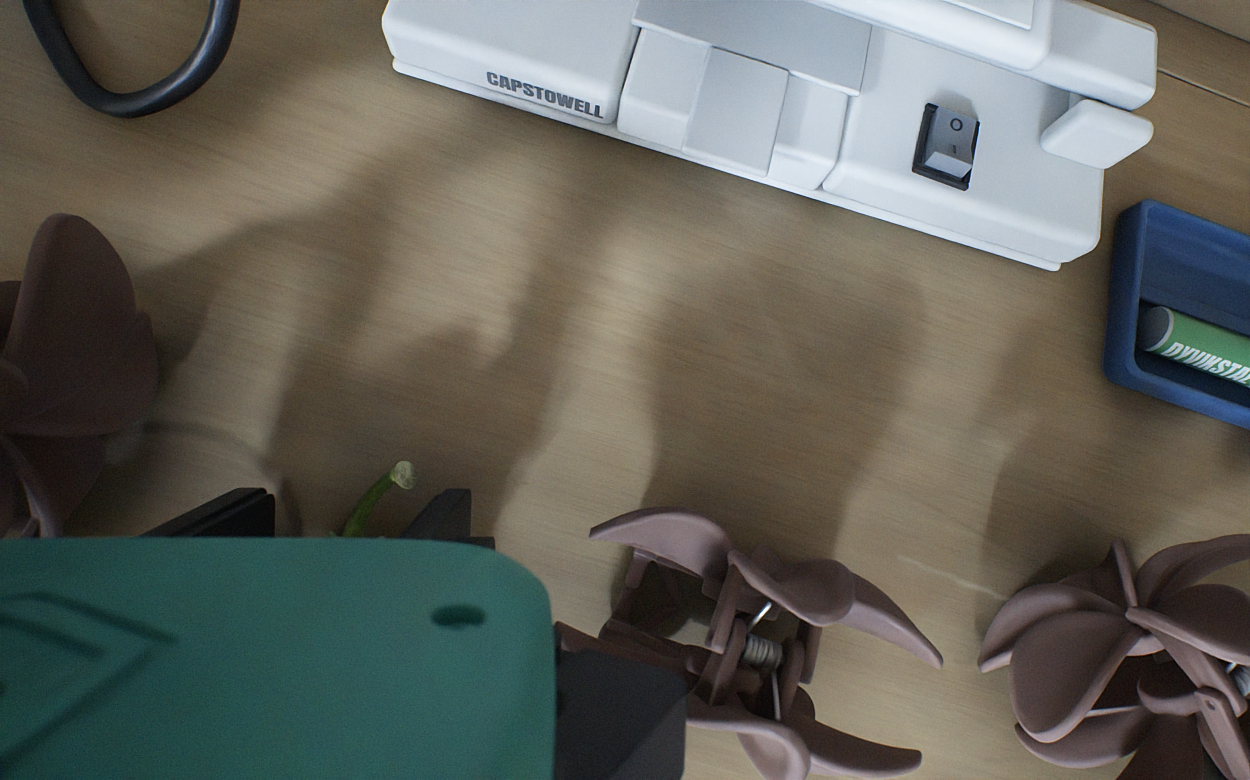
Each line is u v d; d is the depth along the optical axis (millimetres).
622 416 189
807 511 192
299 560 82
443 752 52
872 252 216
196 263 179
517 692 63
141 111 179
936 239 222
